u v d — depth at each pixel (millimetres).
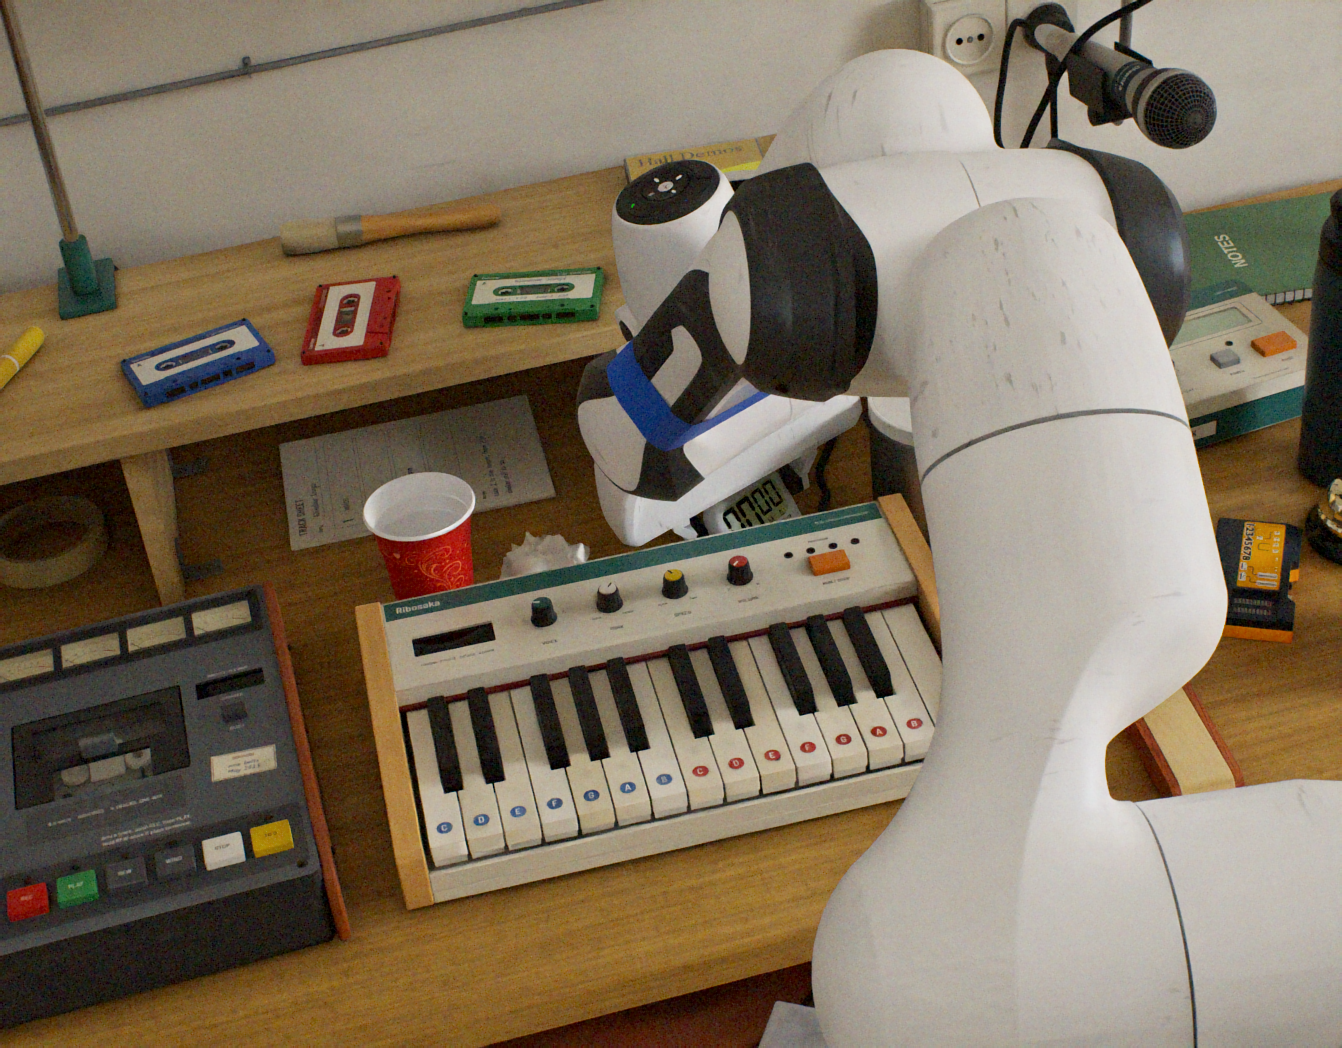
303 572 1679
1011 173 969
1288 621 1492
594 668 1475
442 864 1372
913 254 922
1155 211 970
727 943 1335
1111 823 795
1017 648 816
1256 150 2000
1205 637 833
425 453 1785
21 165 1723
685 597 1505
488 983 1328
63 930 1303
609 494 1534
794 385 965
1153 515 825
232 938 1333
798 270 934
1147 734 1414
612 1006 1331
